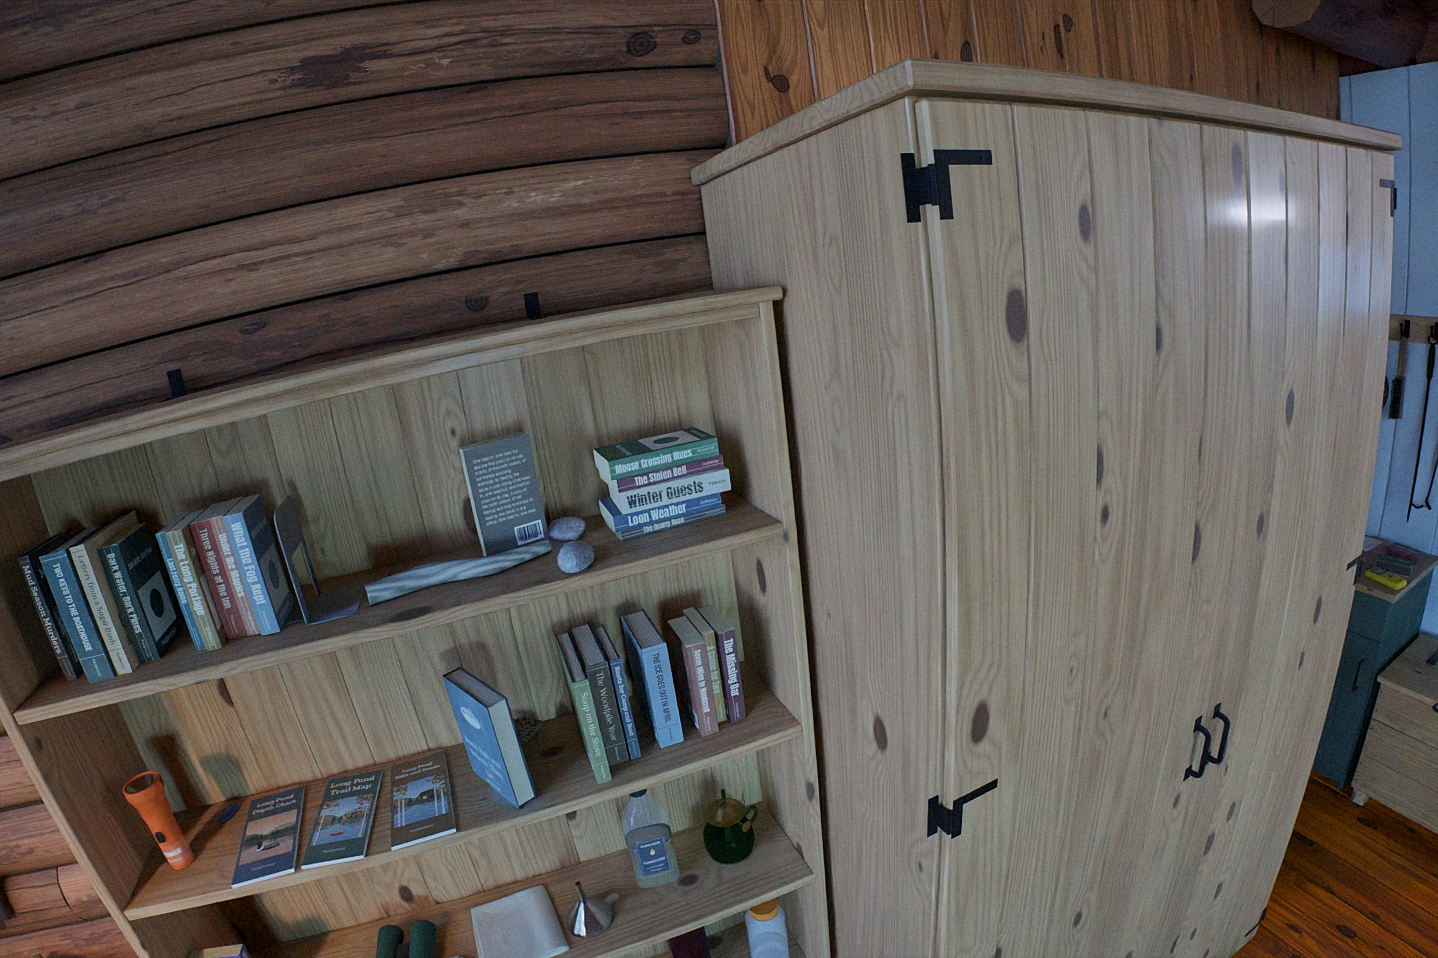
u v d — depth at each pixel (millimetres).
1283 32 1694
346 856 943
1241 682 1096
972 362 704
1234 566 993
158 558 971
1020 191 684
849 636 1027
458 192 1074
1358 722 1902
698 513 1123
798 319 964
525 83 1079
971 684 810
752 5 1153
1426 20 1514
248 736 1082
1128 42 1474
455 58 1019
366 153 1003
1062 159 693
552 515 1201
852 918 1247
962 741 830
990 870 927
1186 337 828
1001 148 662
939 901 921
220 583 871
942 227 657
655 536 1086
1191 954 1373
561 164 1136
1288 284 903
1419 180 1710
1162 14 1499
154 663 835
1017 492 767
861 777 1084
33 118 787
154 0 819
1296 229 888
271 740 1099
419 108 1019
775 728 1175
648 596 1299
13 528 804
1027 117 665
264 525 927
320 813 1042
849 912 1256
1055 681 872
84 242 876
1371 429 1117
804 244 899
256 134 936
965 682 806
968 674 804
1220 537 956
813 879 1281
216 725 1057
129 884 862
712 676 1187
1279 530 1032
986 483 746
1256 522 993
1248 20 1624
